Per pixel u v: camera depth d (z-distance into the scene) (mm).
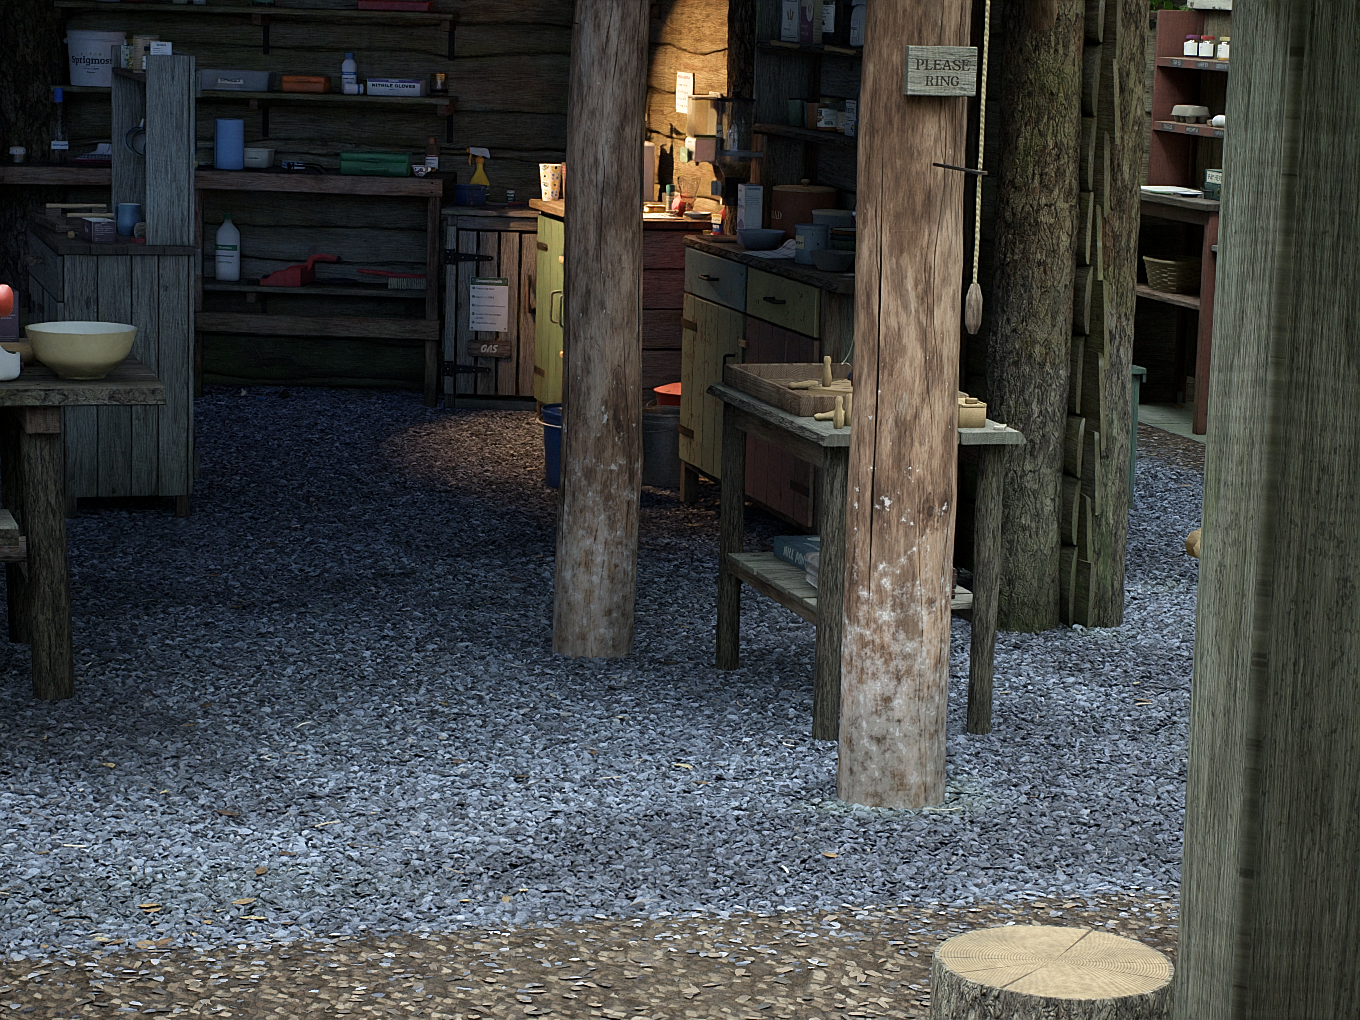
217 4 13060
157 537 9783
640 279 8170
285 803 6772
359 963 5692
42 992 5490
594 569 8236
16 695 7651
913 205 6668
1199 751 1660
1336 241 1570
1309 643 1603
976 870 6409
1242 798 1614
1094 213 8635
